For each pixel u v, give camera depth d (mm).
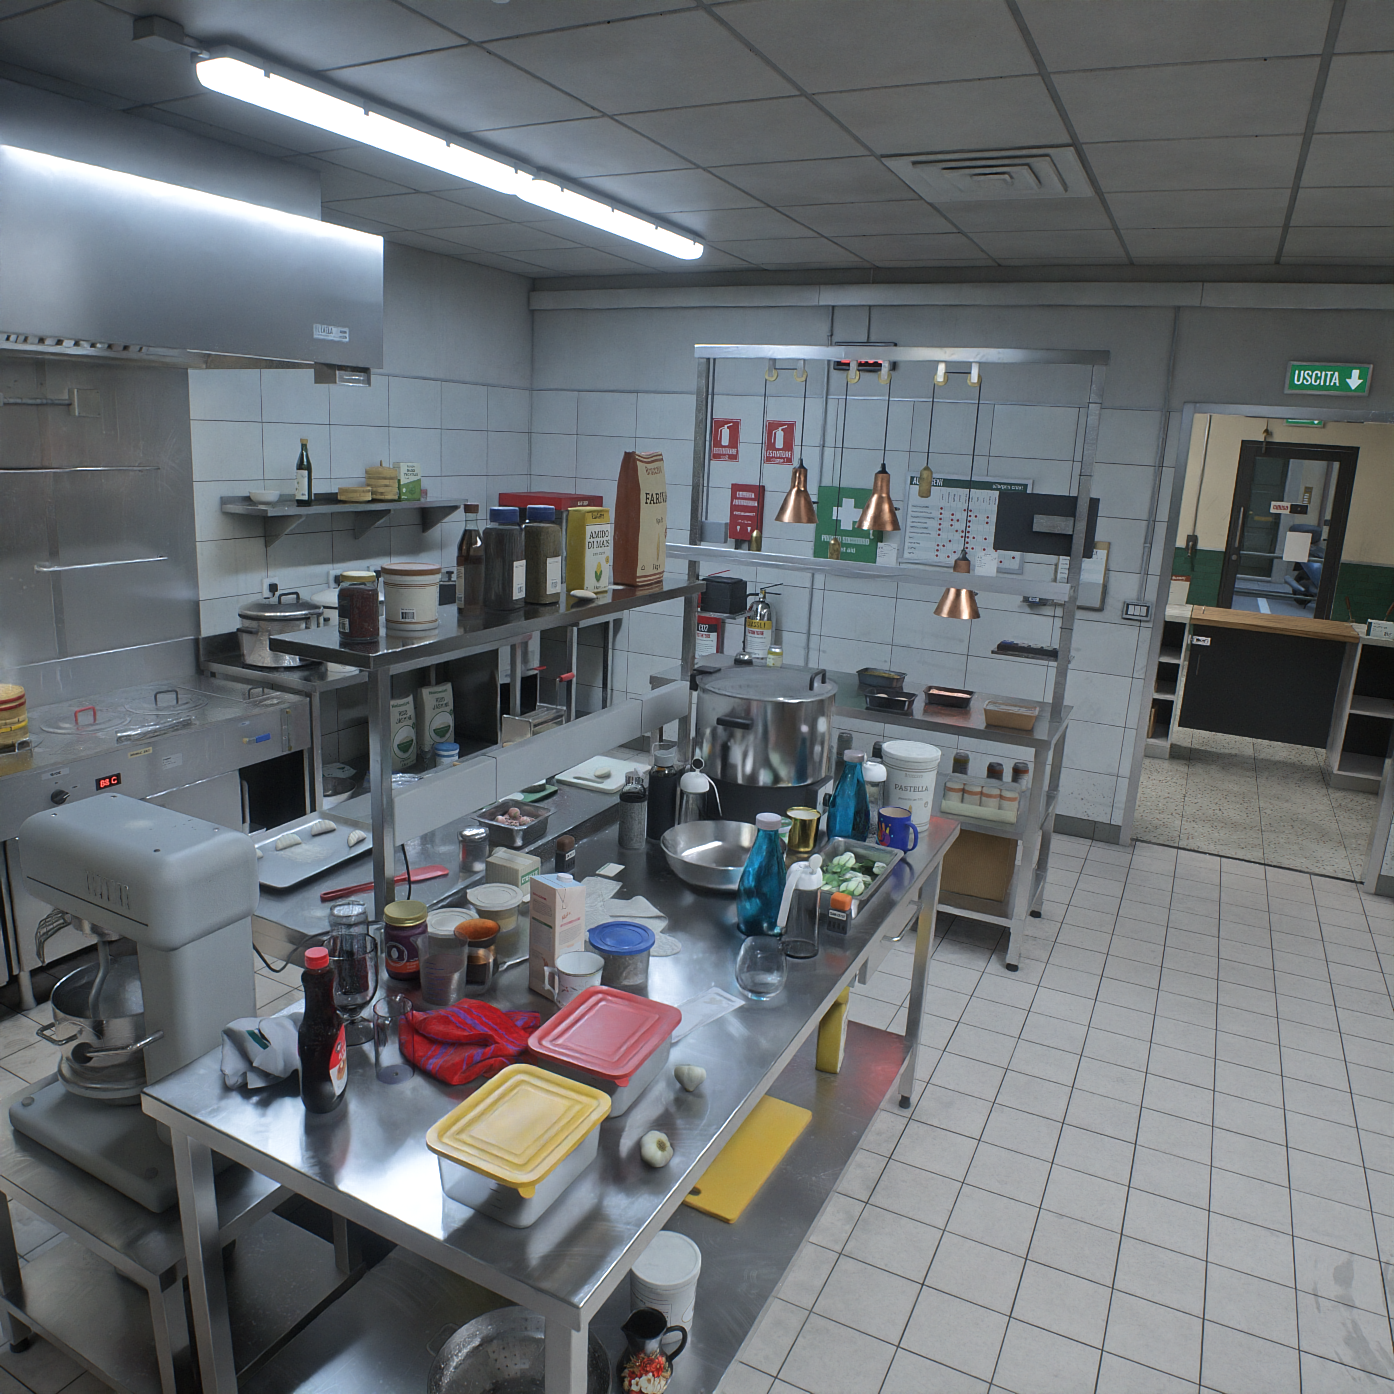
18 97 2695
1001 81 2449
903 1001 3594
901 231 4256
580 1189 1364
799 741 2592
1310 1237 2510
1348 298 4237
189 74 2626
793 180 3524
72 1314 1931
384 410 5162
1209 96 2433
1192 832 5371
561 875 1826
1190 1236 2511
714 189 3711
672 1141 1470
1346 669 6346
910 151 3092
